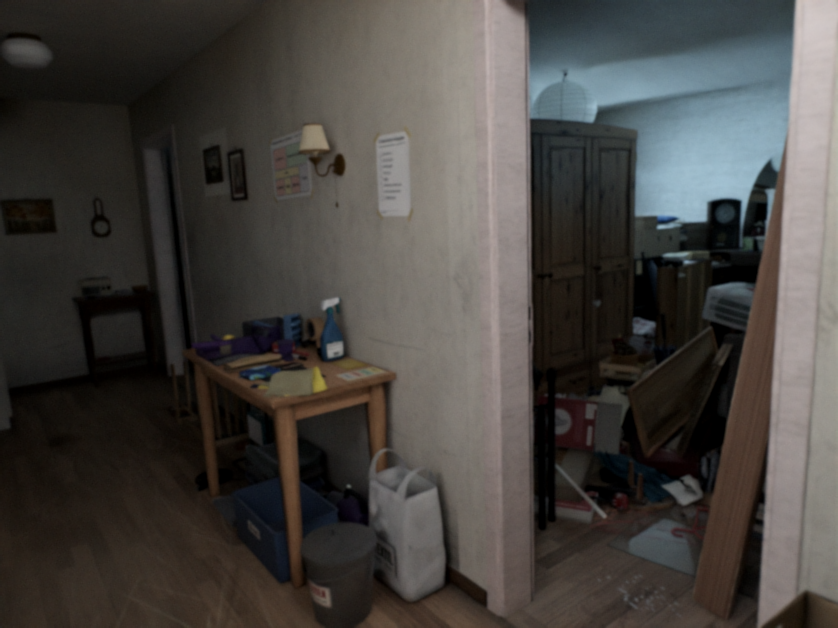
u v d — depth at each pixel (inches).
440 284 82.19
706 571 79.88
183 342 214.55
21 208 194.16
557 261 152.95
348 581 78.56
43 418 172.62
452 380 82.97
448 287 80.88
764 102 215.75
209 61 140.48
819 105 43.29
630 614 80.67
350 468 111.22
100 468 135.89
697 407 112.85
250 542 98.86
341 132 97.51
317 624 81.33
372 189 92.49
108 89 182.39
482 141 71.25
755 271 209.10
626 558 93.29
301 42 104.05
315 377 87.90
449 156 77.07
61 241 202.13
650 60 174.75
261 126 122.12
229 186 140.86
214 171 147.07
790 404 47.65
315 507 101.58
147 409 176.76
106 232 208.81
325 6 96.16
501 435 76.49
